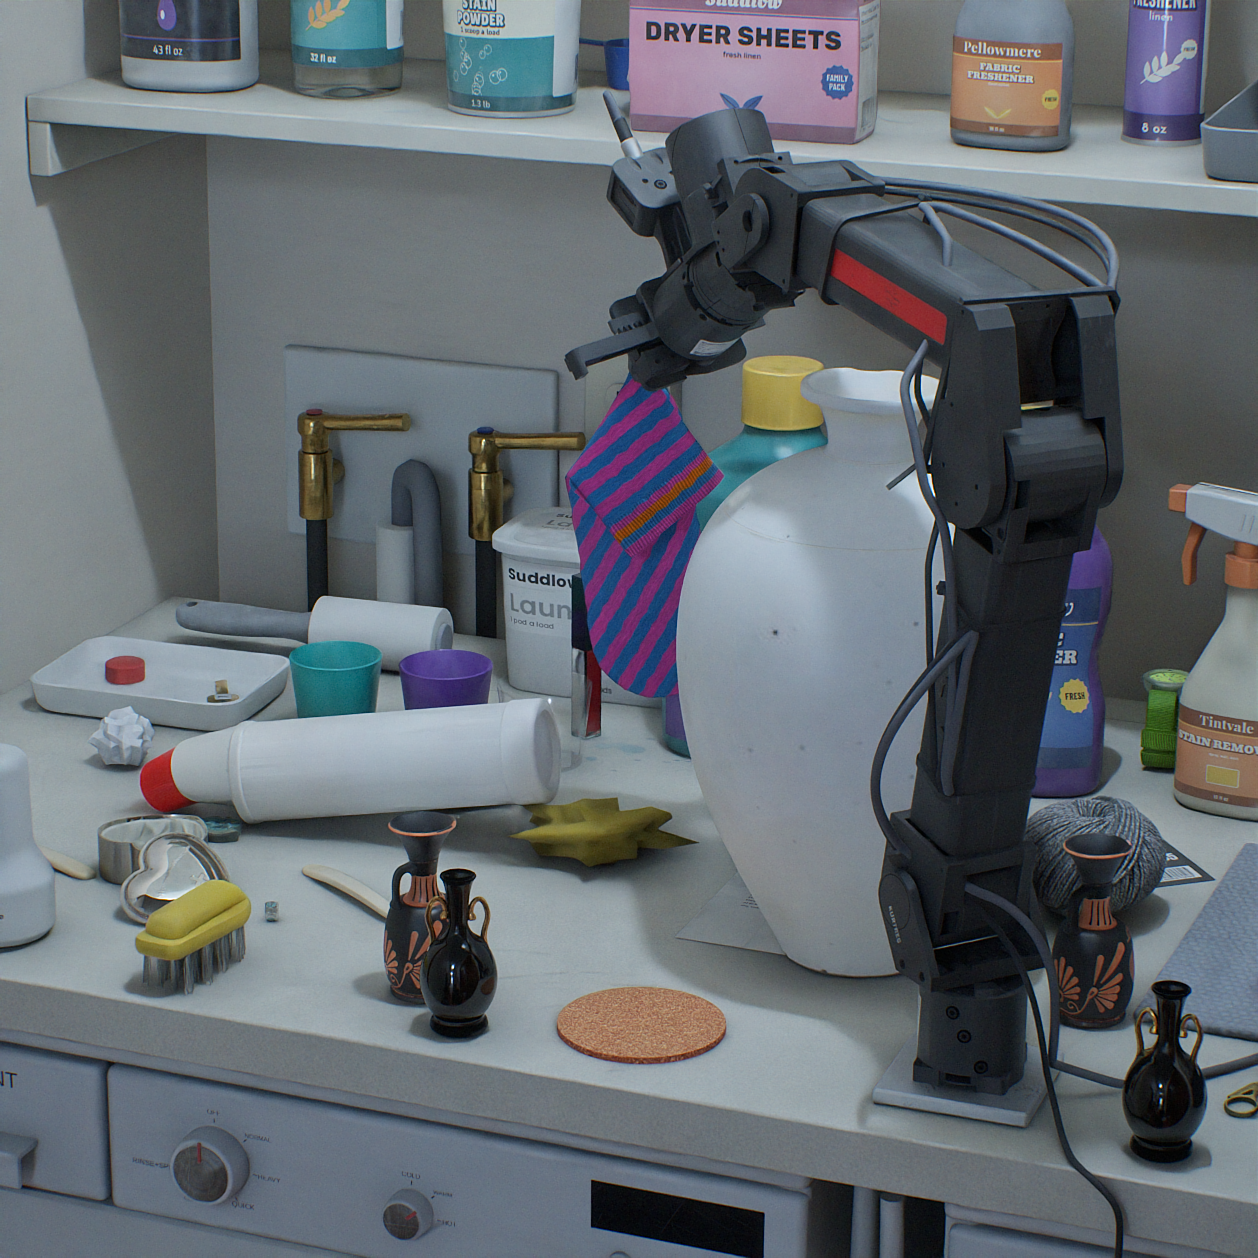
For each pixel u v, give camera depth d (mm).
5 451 2577
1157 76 2347
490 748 2278
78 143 2582
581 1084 1980
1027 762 1903
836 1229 2094
